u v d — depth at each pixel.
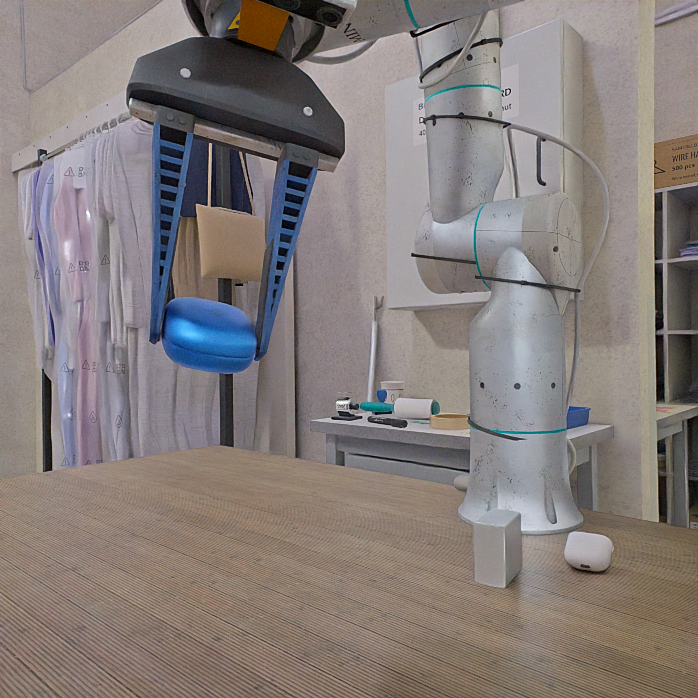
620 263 1.378
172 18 2.592
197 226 1.827
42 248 2.202
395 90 1.644
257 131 0.365
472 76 0.779
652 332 1.427
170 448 1.859
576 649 0.458
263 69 0.363
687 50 3.124
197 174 1.794
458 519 0.795
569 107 1.372
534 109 1.380
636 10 1.356
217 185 1.789
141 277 1.807
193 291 1.806
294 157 0.362
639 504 1.357
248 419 1.998
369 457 1.441
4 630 0.505
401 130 1.631
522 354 0.747
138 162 1.808
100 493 0.971
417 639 0.474
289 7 0.334
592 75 1.419
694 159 2.790
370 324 1.874
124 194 1.785
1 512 0.871
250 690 0.409
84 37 3.859
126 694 0.408
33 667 0.446
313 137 0.367
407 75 1.772
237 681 0.420
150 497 0.938
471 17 0.773
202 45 0.353
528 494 0.744
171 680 0.423
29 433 3.583
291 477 1.063
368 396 1.815
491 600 0.544
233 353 0.310
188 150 0.340
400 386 1.696
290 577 0.603
